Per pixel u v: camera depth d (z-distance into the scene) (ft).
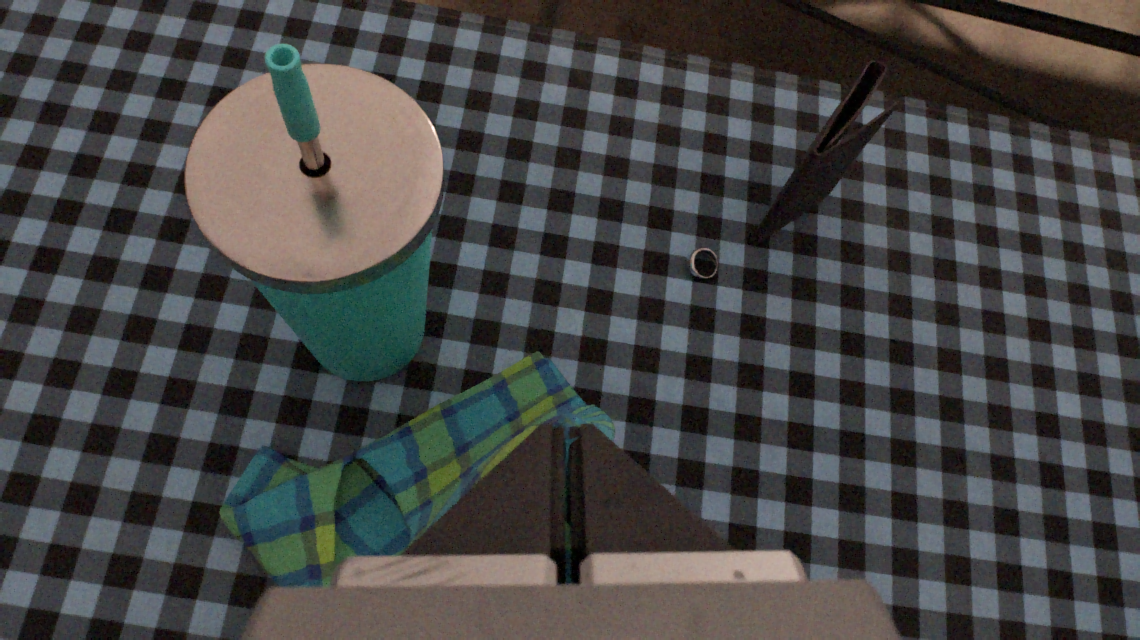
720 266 1.741
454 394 1.571
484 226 1.708
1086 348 1.778
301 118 0.922
